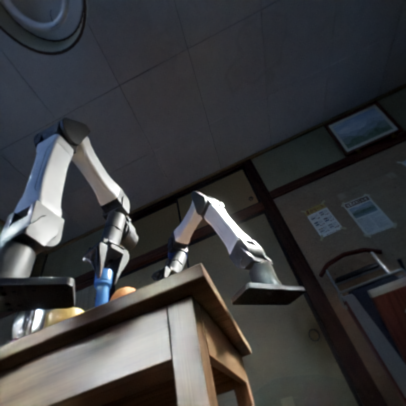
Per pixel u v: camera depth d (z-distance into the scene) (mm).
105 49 1561
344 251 1599
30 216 366
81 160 621
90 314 361
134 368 324
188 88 1856
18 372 386
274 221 1915
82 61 1577
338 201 1829
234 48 1733
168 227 2365
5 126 1742
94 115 1832
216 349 402
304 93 2108
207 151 2303
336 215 1769
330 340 1346
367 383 1185
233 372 496
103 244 571
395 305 961
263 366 1394
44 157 470
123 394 754
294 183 2051
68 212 2424
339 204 1812
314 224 1789
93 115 1830
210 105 1992
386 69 2129
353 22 1796
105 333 371
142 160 2208
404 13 1834
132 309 354
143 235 2423
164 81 1781
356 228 1660
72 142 538
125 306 348
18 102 1656
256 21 1647
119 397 772
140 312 368
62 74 1602
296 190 2028
